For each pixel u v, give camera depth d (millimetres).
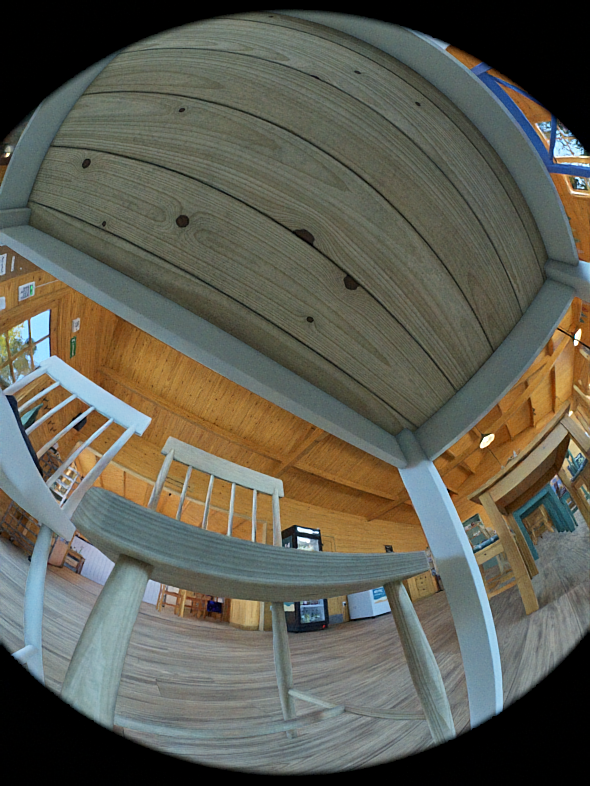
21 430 125
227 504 3522
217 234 237
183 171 175
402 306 298
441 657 291
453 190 178
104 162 128
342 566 155
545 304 227
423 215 213
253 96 107
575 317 1767
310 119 137
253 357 312
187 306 293
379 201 209
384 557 184
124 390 2981
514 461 663
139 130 110
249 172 188
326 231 239
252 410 3499
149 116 97
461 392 384
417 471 368
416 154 154
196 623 1885
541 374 2657
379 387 385
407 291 284
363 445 349
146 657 345
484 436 2704
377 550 4567
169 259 249
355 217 226
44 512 119
